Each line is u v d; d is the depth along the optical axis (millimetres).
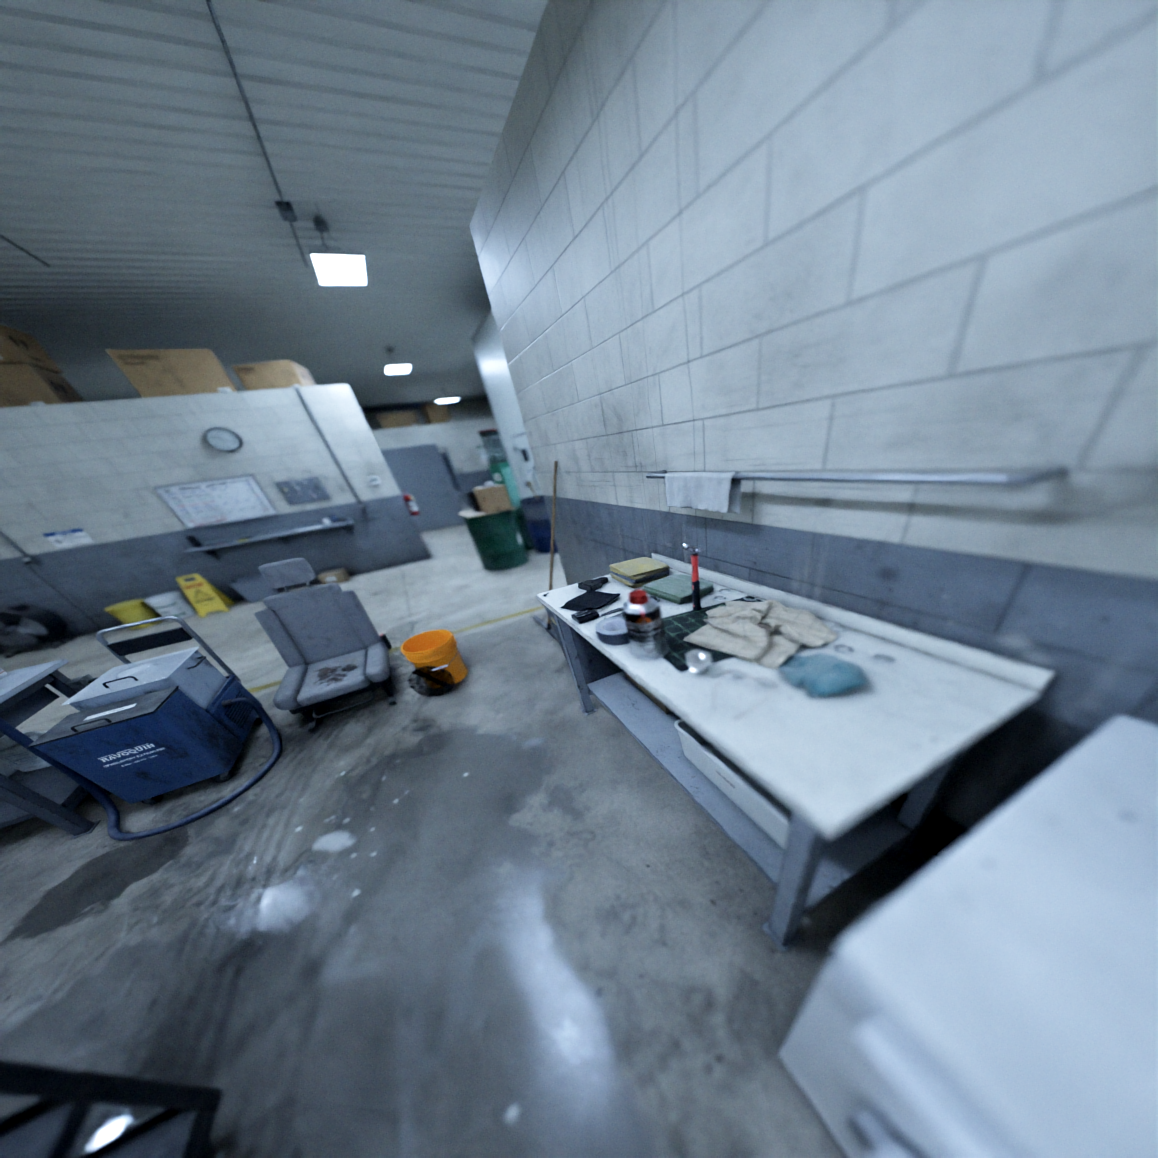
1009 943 363
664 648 1006
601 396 1587
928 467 742
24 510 3734
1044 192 507
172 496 4125
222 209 2980
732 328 965
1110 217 476
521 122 1301
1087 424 558
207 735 1728
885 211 643
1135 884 392
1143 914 370
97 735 1479
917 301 656
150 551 4257
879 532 871
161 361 3803
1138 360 501
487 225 1789
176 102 2134
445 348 7334
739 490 1079
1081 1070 292
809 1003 519
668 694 862
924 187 595
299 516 4691
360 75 2115
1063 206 500
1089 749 539
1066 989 331
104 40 1807
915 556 828
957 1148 304
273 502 4523
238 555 4608
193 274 3756
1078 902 384
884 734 679
